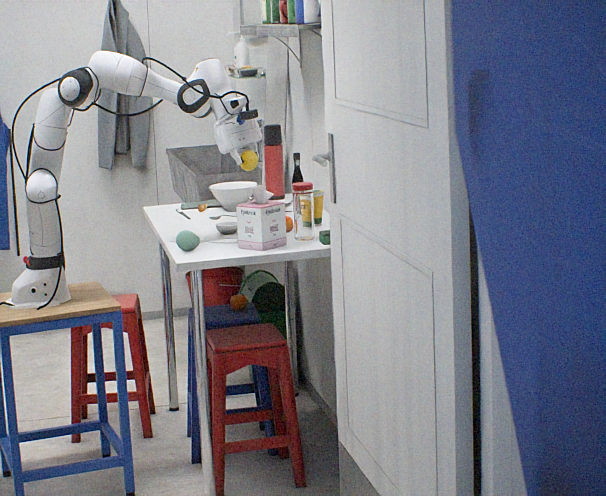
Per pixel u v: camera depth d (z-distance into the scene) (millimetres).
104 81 3919
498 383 2489
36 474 3922
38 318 3859
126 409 4005
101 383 4376
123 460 4025
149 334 6181
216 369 3987
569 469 847
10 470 4000
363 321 3334
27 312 3924
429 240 2699
